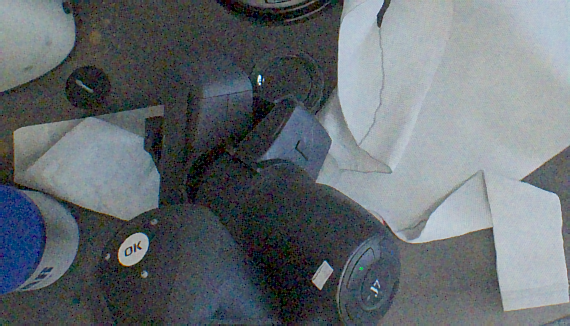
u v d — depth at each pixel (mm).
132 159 1041
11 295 1020
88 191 1016
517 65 1049
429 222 1005
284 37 1077
